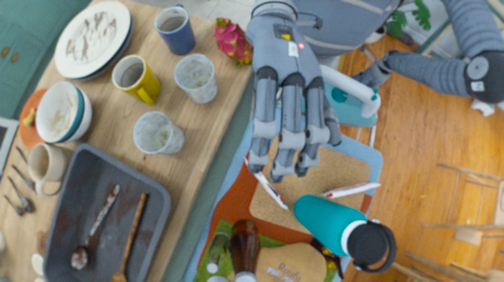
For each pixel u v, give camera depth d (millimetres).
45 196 322
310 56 275
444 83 334
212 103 451
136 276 365
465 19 263
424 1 1158
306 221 329
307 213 334
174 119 442
